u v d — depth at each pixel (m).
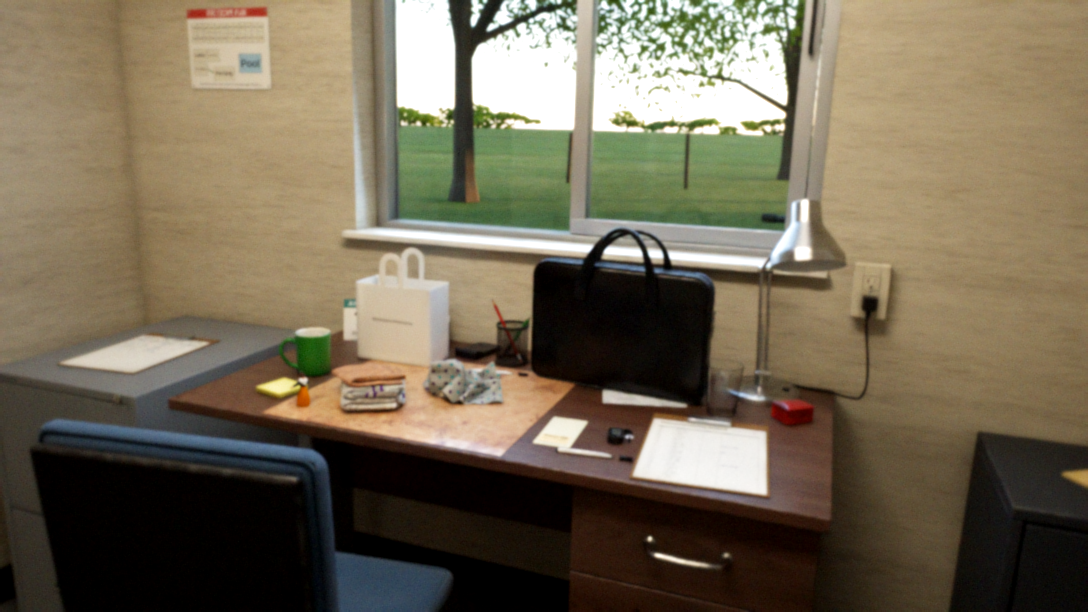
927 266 1.671
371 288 1.876
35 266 2.131
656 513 1.305
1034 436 1.664
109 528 1.053
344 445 2.113
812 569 1.230
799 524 1.203
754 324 1.824
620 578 1.353
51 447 1.040
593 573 1.370
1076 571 1.332
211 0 2.169
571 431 1.498
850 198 1.697
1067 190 1.555
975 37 1.558
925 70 1.600
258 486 0.976
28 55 2.053
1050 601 1.356
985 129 1.583
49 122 2.127
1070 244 1.572
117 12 2.289
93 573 1.085
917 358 1.715
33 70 2.070
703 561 1.293
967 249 1.638
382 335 1.892
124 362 1.931
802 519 1.200
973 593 1.574
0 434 1.893
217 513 1.004
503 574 2.201
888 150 1.653
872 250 1.703
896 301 1.706
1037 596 1.362
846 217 1.708
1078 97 1.518
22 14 2.028
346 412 1.564
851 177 1.688
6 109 2.014
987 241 1.622
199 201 2.325
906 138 1.636
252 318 2.343
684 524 1.291
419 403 1.625
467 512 2.211
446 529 2.248
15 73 2.026
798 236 1.423
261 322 2.334
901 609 1.837
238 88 2.191
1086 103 1.516
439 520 2.250
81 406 1.772
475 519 2.206
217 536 1.016
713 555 1.284
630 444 1.445
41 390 1.809
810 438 1.497
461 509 2.020
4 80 2.001
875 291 1.685
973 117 1.587
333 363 1.883
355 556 1.555
